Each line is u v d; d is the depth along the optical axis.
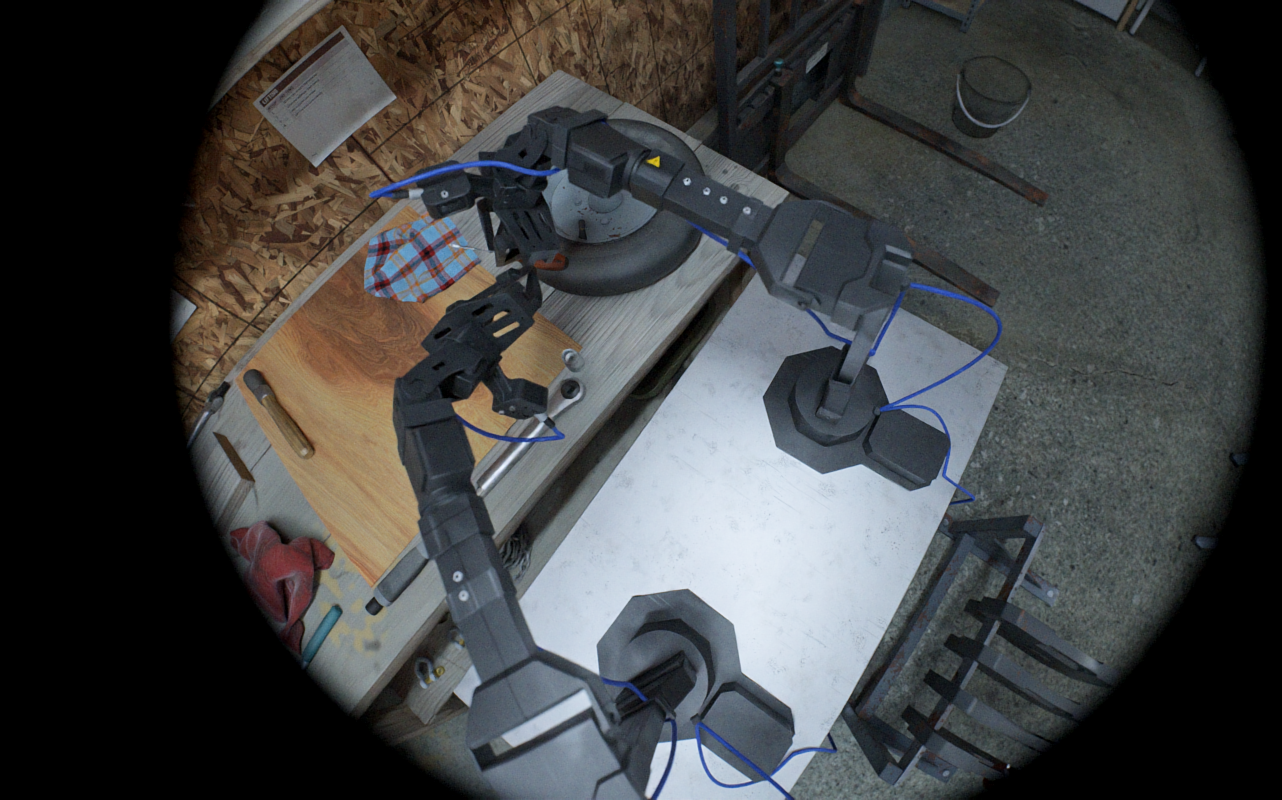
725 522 0.730
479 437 0.744
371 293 0.860
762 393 0.815
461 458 0.351
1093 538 1.395
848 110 2.226
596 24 1.162
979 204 1.968
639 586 0.694
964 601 1.348
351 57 0.744
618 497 0.751
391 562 0.662
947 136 2.139
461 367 0.426
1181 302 1.736
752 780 0.536
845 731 1.215
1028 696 0.891
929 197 1.991
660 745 0.599
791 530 0.721
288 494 0.708
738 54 1.774
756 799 0.562
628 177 0.438
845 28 1.830
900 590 0.677
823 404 0.642
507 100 1.080
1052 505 1.450
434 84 0.910
